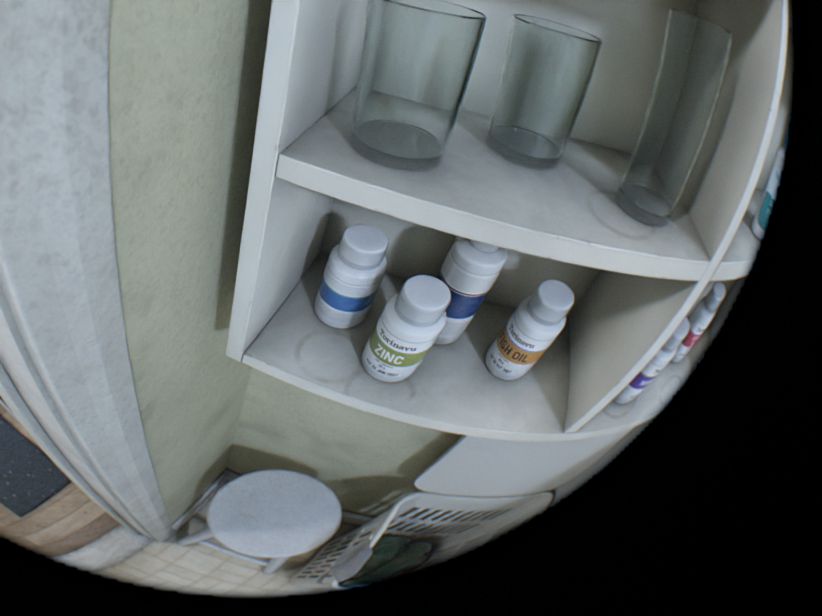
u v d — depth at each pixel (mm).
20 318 150
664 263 136
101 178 174
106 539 446
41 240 152
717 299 141
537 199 211
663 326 133
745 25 130
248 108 324
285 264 337
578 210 197
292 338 328
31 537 321
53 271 160
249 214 269
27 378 176
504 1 319
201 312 341
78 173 161
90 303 180
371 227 350
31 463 655
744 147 113
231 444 674
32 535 337
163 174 245
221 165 307
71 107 151
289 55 233
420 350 261
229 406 536
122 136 206
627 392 162
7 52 126
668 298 148
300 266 391
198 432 442
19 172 139
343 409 502
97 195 173
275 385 558
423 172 241
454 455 372
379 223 415
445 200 212
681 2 227
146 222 240
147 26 205
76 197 162
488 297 365
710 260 112
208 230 314
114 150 203
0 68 125
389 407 250
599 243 163
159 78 223
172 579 303
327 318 342
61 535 399
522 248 186
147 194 235
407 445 458
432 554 313
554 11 298
